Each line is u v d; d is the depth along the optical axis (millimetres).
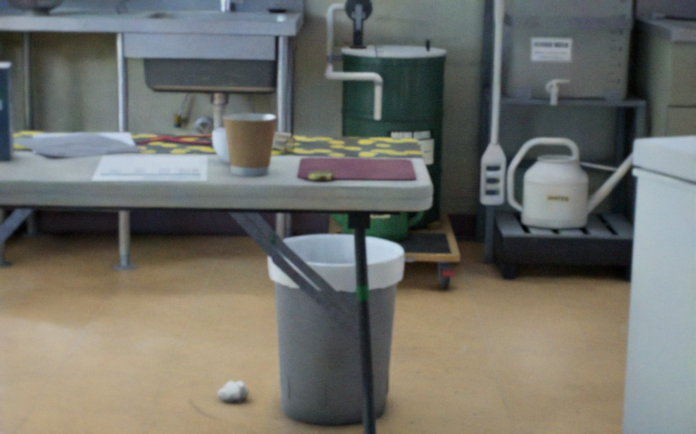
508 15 5010
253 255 5163
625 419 2598
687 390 2415
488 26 5304
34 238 5375
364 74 4808
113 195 2563
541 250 4842
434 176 5070
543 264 5108
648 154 2470
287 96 5310
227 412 3479
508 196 4990
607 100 4993
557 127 5418
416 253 4689
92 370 3788
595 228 4946
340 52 5363
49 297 4525
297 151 2944
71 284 4695
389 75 4918
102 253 5149
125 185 2558
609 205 5480
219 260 5075
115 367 3818
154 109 5411
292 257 2963
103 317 4305
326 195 2565
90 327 4195
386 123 4954
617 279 4905
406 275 4905
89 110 5413
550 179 4888
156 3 5315
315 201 2567
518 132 5423
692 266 2380
